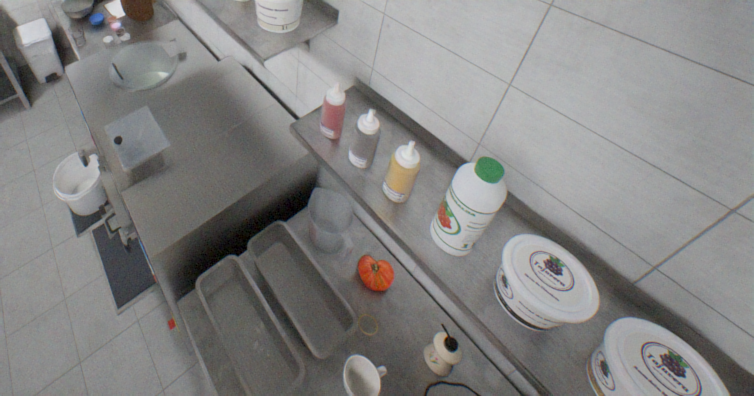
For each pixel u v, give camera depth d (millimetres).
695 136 567
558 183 767
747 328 596
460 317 1179
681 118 573
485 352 1139
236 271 1309
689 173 588
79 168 2361
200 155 1443
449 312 1216
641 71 593
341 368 1125
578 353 674
